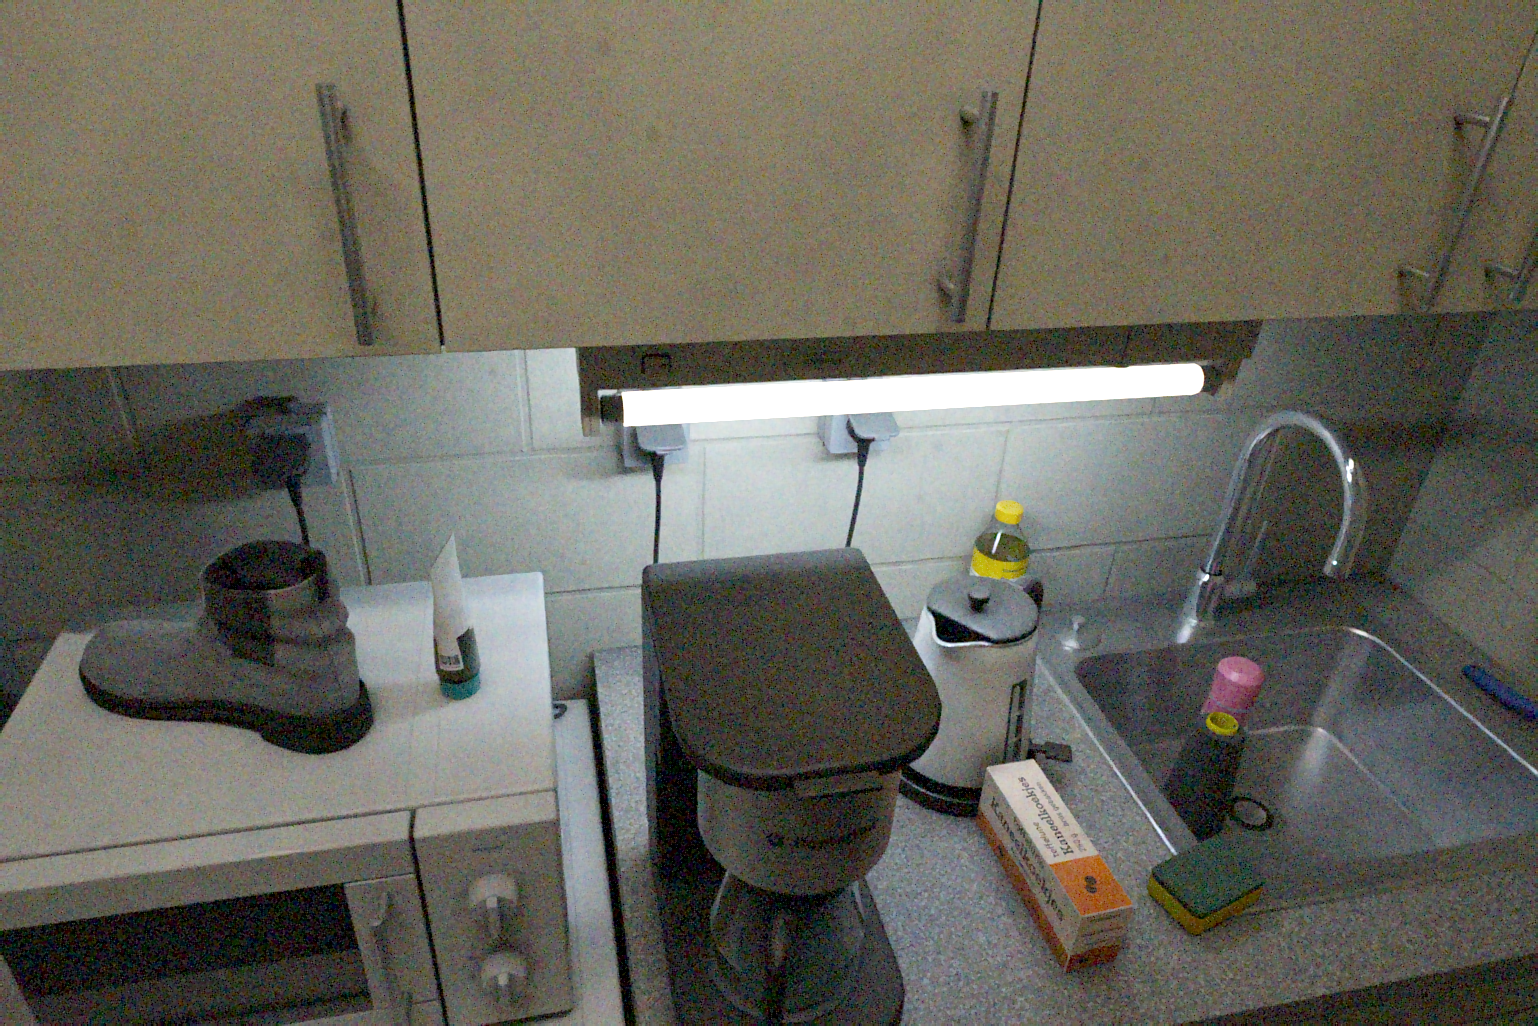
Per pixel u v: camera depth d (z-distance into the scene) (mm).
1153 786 1155
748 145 731
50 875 745
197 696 875
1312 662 1462
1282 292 894
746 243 768
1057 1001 922
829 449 1191
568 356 1120
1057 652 1361
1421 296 886
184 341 717
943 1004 915
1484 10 800
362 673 950
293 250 702
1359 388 1385
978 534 1372
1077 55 749
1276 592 1505
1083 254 833
